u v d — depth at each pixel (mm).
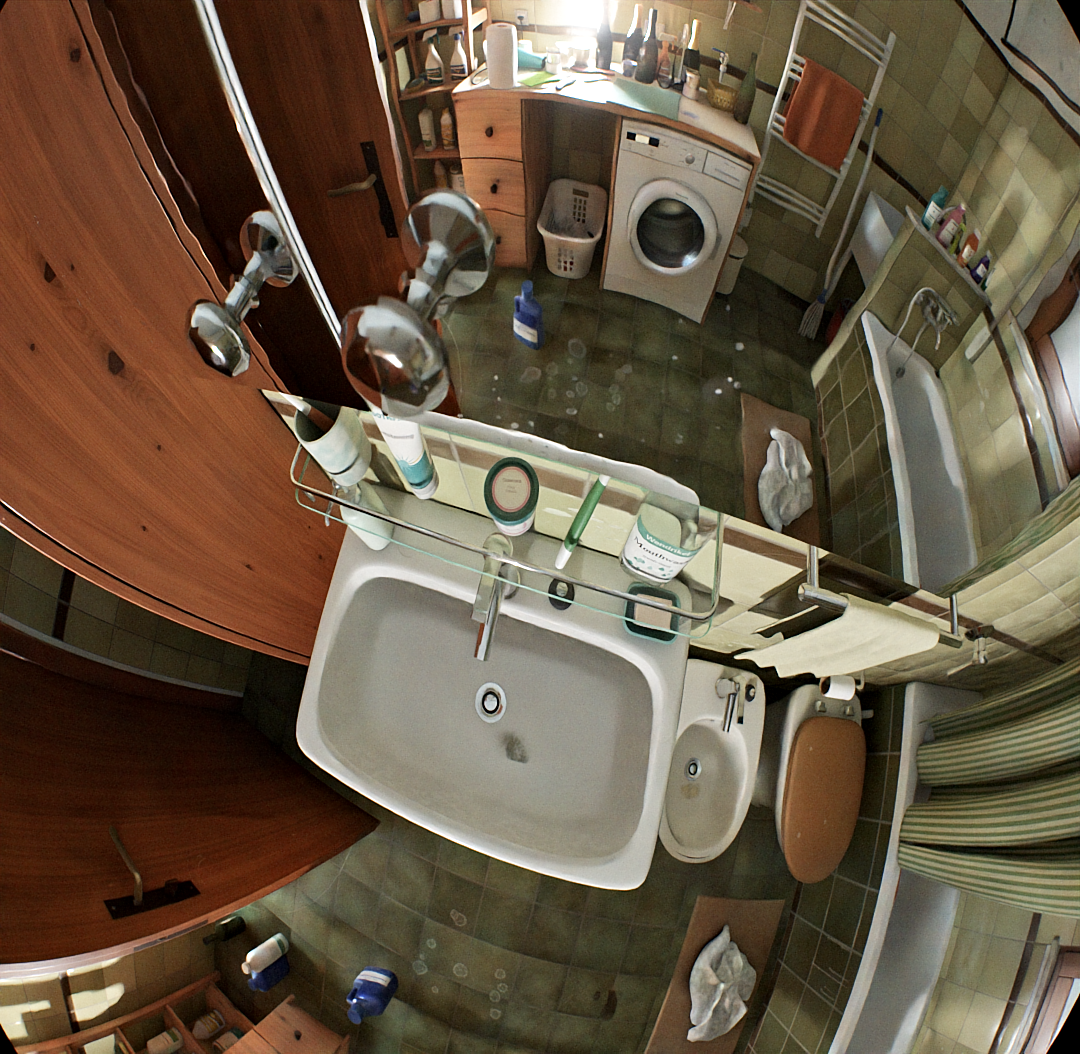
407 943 1099
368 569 696
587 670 748
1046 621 252
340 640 678
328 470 417
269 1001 909
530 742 717
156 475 359
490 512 391
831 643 438
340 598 673
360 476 451
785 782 908
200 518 459
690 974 1006
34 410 142
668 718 594
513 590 647
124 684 719
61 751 294
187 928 319
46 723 289
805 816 824
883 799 789
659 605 366
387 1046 911
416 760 695
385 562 690
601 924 1124
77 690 483
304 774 1251
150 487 350
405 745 709
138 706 734
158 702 865
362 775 574
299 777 1199
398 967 1059
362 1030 929
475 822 575
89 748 397
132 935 189
